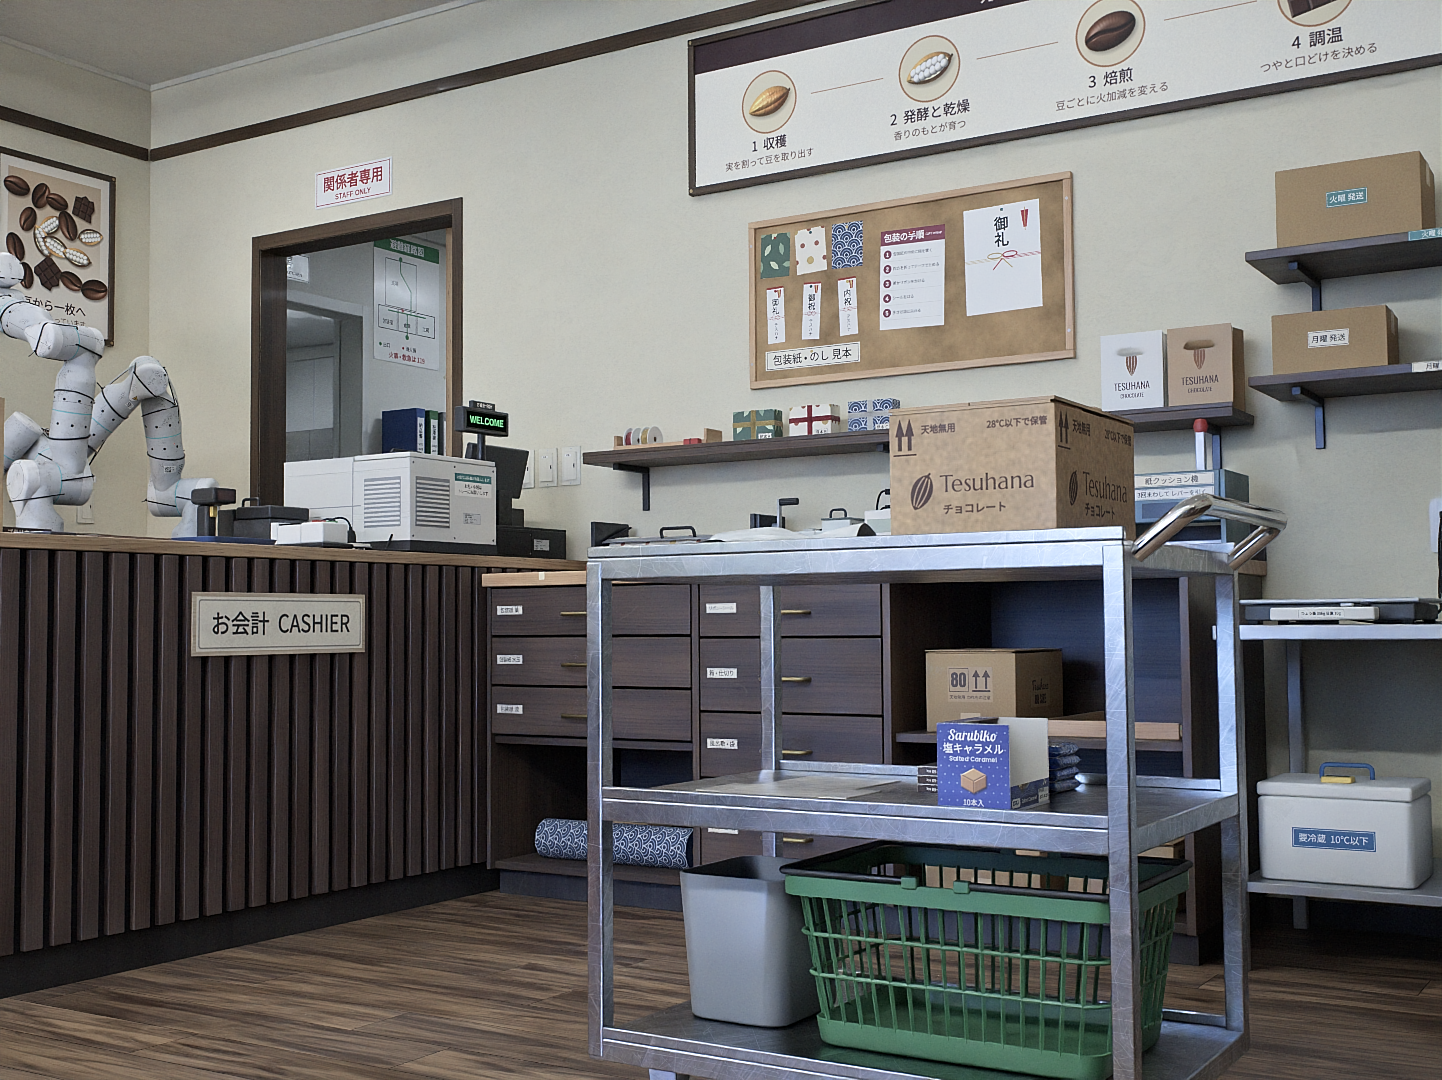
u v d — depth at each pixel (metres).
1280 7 3.861
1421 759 3.642
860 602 3.714
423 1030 2.844
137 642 3.388
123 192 5.961
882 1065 1.991
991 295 4.227
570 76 5.018
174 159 5.995
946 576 2.121
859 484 4.425
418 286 7.285
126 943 3.360
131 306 5.973
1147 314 4.017
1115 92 4.069
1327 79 3.787
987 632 4.148
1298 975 3.232
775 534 2.298
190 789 3.489
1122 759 1.776
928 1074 1.950
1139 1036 1.770
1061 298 4.125
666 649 3.994
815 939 2.080
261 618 3.667
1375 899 3.148
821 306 4.497
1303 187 3.570
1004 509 1.958
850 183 4.478
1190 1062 1.994
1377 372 3.441
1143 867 2.154
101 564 3.318
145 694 3.399
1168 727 3.408
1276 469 3.836
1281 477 3.829
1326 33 3.802
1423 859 3.252
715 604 3.923
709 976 2.222
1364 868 3.208
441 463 4.257
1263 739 3.793
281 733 3.712
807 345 4.516
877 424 4.251
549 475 4.984
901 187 4.394
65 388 4.464
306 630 3.781
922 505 2.016
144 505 5.991
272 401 5.747
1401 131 3.719
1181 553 1.972
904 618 3.737
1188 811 1.961
